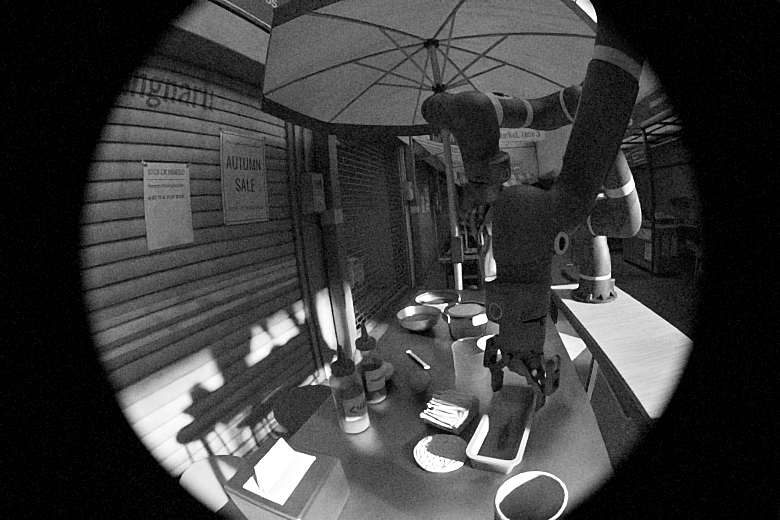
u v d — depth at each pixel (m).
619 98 0.277
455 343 0.791
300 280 2.193
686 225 3.727
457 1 0.913
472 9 0.970
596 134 0.325
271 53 1.021
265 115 1.816
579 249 0.936
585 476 0.247
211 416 1.201
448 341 0.810
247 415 1.472
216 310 1.401
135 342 0.869
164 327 1.057
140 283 0.943
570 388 0.471
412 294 4.802
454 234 1.617
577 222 0.391
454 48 1.499
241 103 1.586
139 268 0.943
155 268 1.035
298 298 2.181
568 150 0.385
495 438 0.390
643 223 3.870
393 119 2.393
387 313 3.990
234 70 1.390
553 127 0.714
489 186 0.565
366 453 0.398
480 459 0.315
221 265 1.465
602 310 0.795
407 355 0.754
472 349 0.739
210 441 1.144
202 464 0.570
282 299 1.981
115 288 0.805
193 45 0.972
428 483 0.320
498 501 0.204
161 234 1.075
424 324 0.871
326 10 0.858
